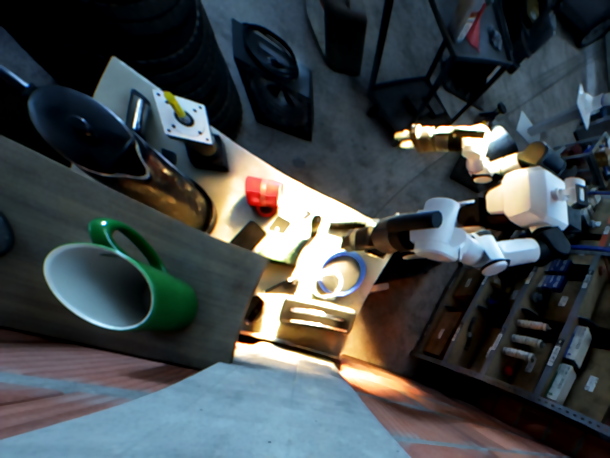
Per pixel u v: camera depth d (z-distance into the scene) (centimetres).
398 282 129.8
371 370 101.0
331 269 40.2
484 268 45.3
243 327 28.8
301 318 37.9
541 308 126.2
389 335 149.0
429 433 40.9
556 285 104.4
